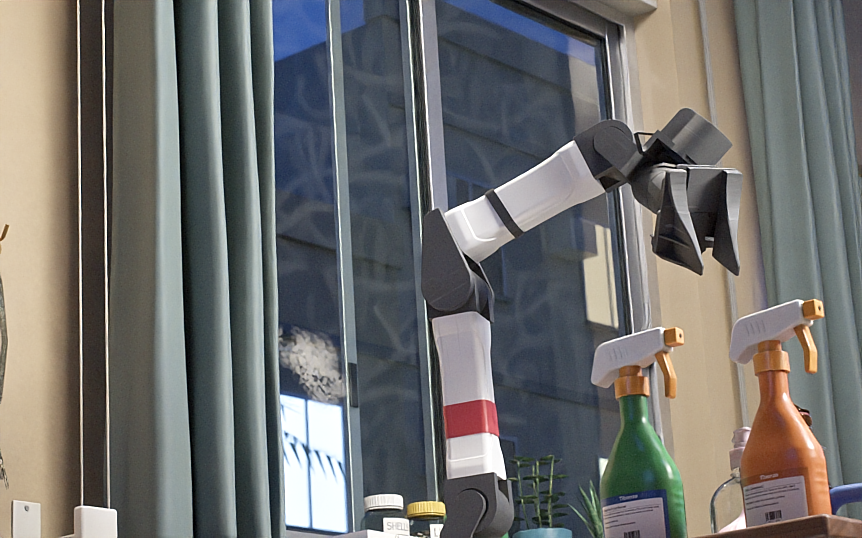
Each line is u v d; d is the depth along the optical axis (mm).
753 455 1901
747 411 4204
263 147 3020
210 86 2910
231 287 2914
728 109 4505
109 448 2774
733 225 2263
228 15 3017
